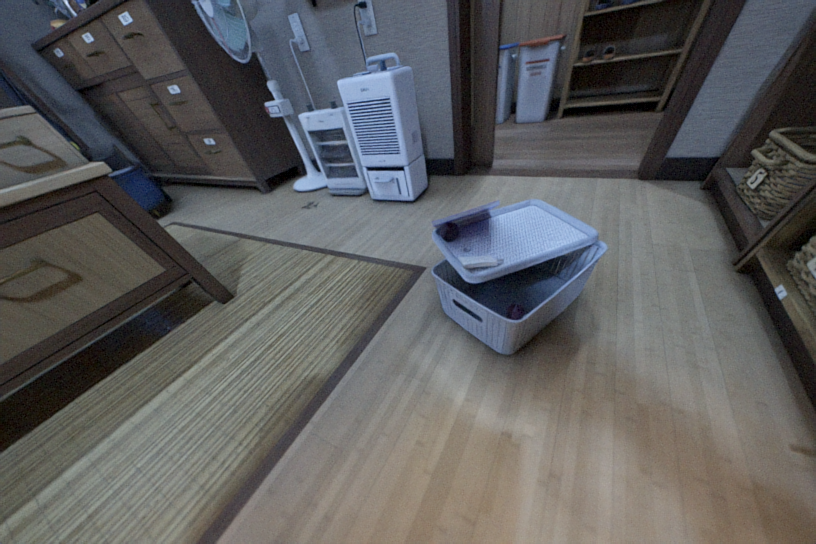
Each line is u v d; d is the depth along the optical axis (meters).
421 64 1.127
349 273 0.901
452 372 0.574
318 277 0.911
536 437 0.460
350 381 0.594
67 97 1.697
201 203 1.701
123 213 0.618
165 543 0.425
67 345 0.597
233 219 1.417
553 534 0.370
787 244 0.582
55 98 1.660
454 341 0.633
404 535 0.391
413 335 0.664
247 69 1.386
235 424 0.558
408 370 0.593
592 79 1.933
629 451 0.427
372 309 0.754
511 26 1.912
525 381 0.536
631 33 1.706
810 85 0.714
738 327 0.556
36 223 0.518
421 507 0.412
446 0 0.954
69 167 0.559
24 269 0.504
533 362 0.564
